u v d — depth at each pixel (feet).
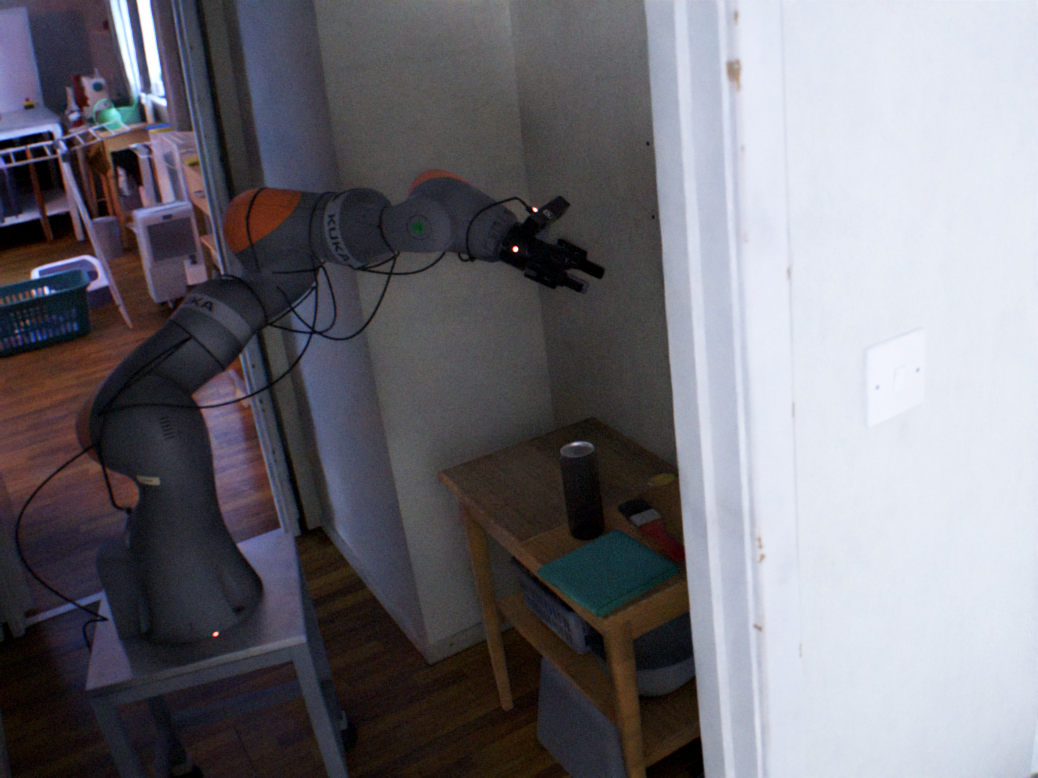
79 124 20.481
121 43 19.478
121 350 14.564
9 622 8.028
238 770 6.804
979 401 3.842
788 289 2.984
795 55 2.823
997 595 4.306
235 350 5.649
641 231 6.502
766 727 3.453
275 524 9.960
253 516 10.105
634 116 6.230
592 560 5.730
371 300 6.982
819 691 3.632
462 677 7.825
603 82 6.403
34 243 20.783
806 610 3.463
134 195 20.262
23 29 21.371
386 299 7.055
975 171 3.484
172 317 5.500
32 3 22.694
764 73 2.725
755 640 3.345
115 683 5.018
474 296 7.515
